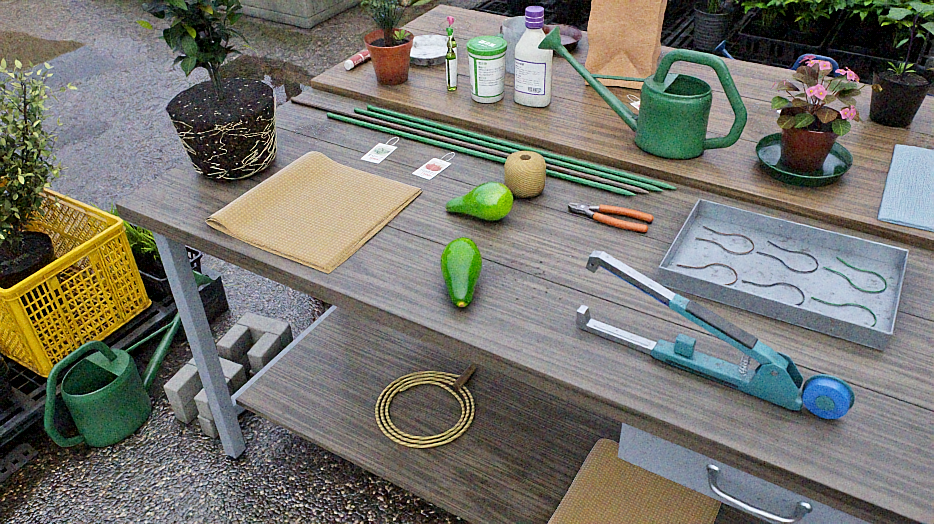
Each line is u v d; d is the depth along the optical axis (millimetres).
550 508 1696
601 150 1640
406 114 1837
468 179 1602
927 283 1304
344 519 1907
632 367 1169
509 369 1202
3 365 2021
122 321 2272
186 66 1401
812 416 1086
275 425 2148
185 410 2131
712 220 1460
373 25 4473
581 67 1651
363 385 1998
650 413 1098
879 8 3323
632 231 1443
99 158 3344
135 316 2300
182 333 2412
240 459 2059
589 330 1228
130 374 2079
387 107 1870
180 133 1557
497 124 1743
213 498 1965
